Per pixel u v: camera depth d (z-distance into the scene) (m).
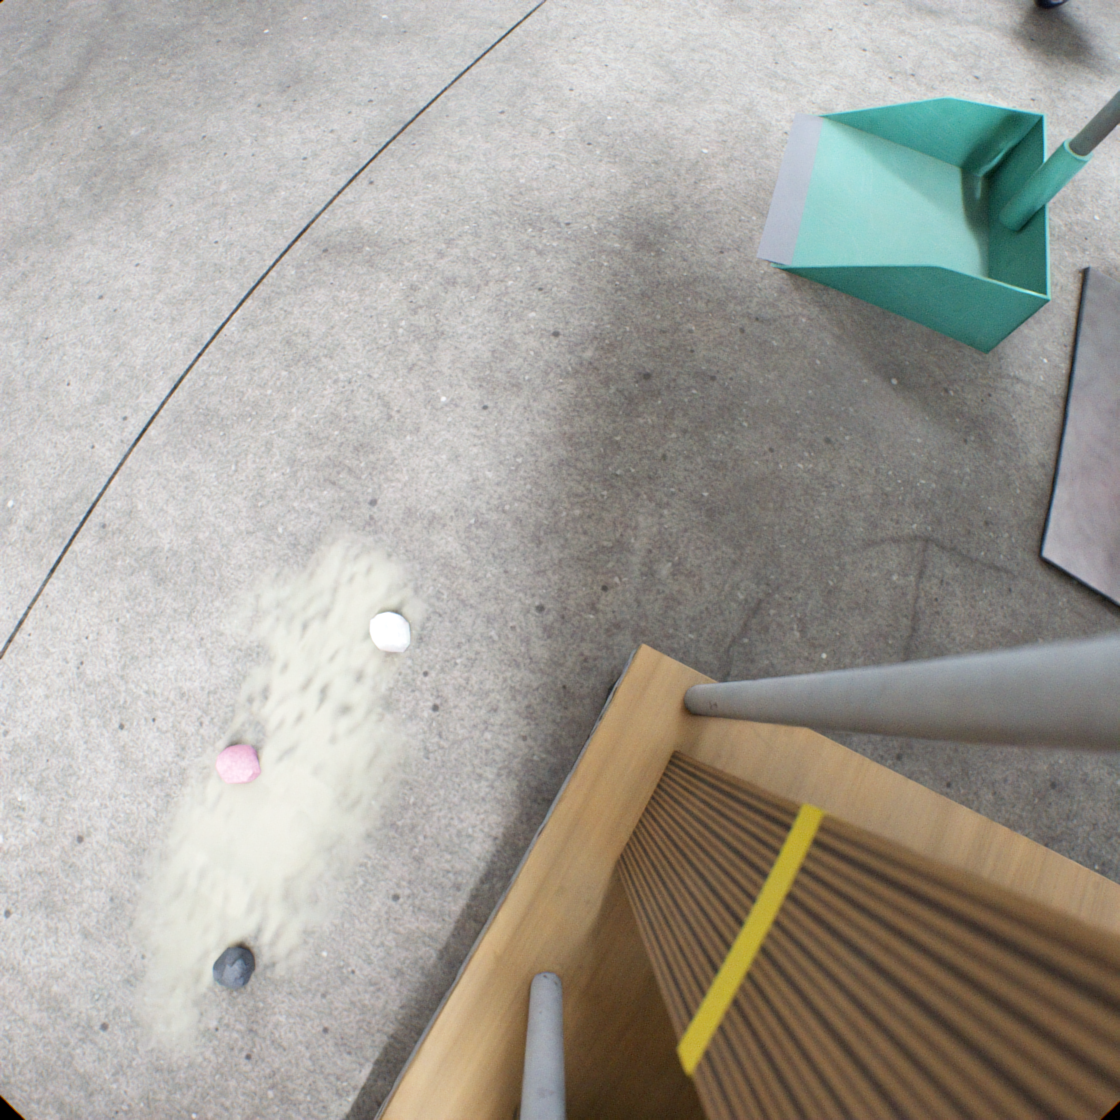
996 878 0.294
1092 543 0.410
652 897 0.215
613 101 0.547
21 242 0.501
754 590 0.406
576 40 0.581
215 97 0.558
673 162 0.520
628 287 0.475
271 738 0.374
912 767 0.372
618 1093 0.265
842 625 0.399
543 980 0.273
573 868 0.300
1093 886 0.292
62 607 0.396
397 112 0.542
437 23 0.592
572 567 0.409
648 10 0.603
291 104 0.550
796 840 0.137
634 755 0.317
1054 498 0.421
